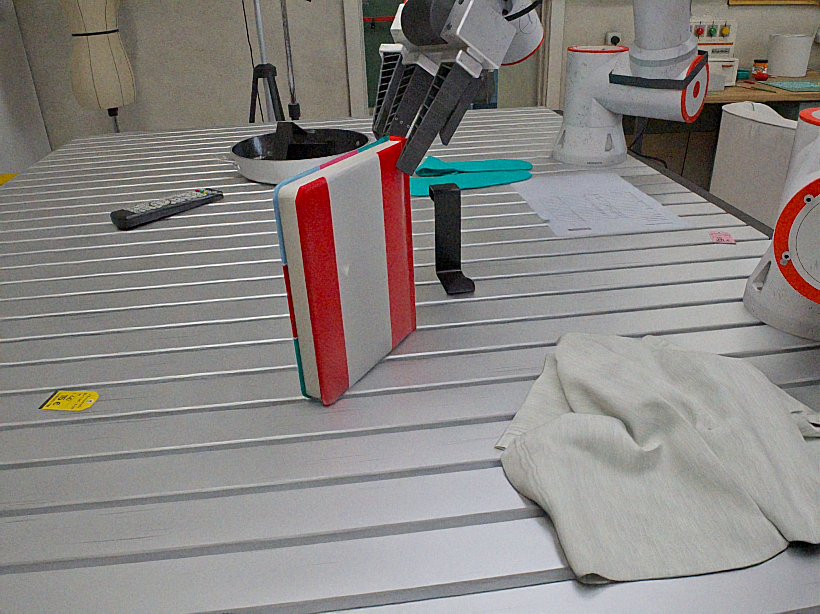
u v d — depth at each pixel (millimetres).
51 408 585
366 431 548
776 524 420
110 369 644
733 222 956
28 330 724
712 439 473
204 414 572
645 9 1037
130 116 3123
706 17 2915
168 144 1560
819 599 379
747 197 2091
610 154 1245
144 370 641
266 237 962
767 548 409
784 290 659
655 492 461
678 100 1098
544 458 468
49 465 525
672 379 557
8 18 2735
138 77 3045
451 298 760
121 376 632
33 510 475
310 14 2998
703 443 455
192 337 698
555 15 3095
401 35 618
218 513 464
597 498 457
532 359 635
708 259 839
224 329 711
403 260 636
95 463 516
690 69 1080
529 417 541
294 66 3097
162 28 2958
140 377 629
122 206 1128
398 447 524
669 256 849
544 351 648
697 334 667
